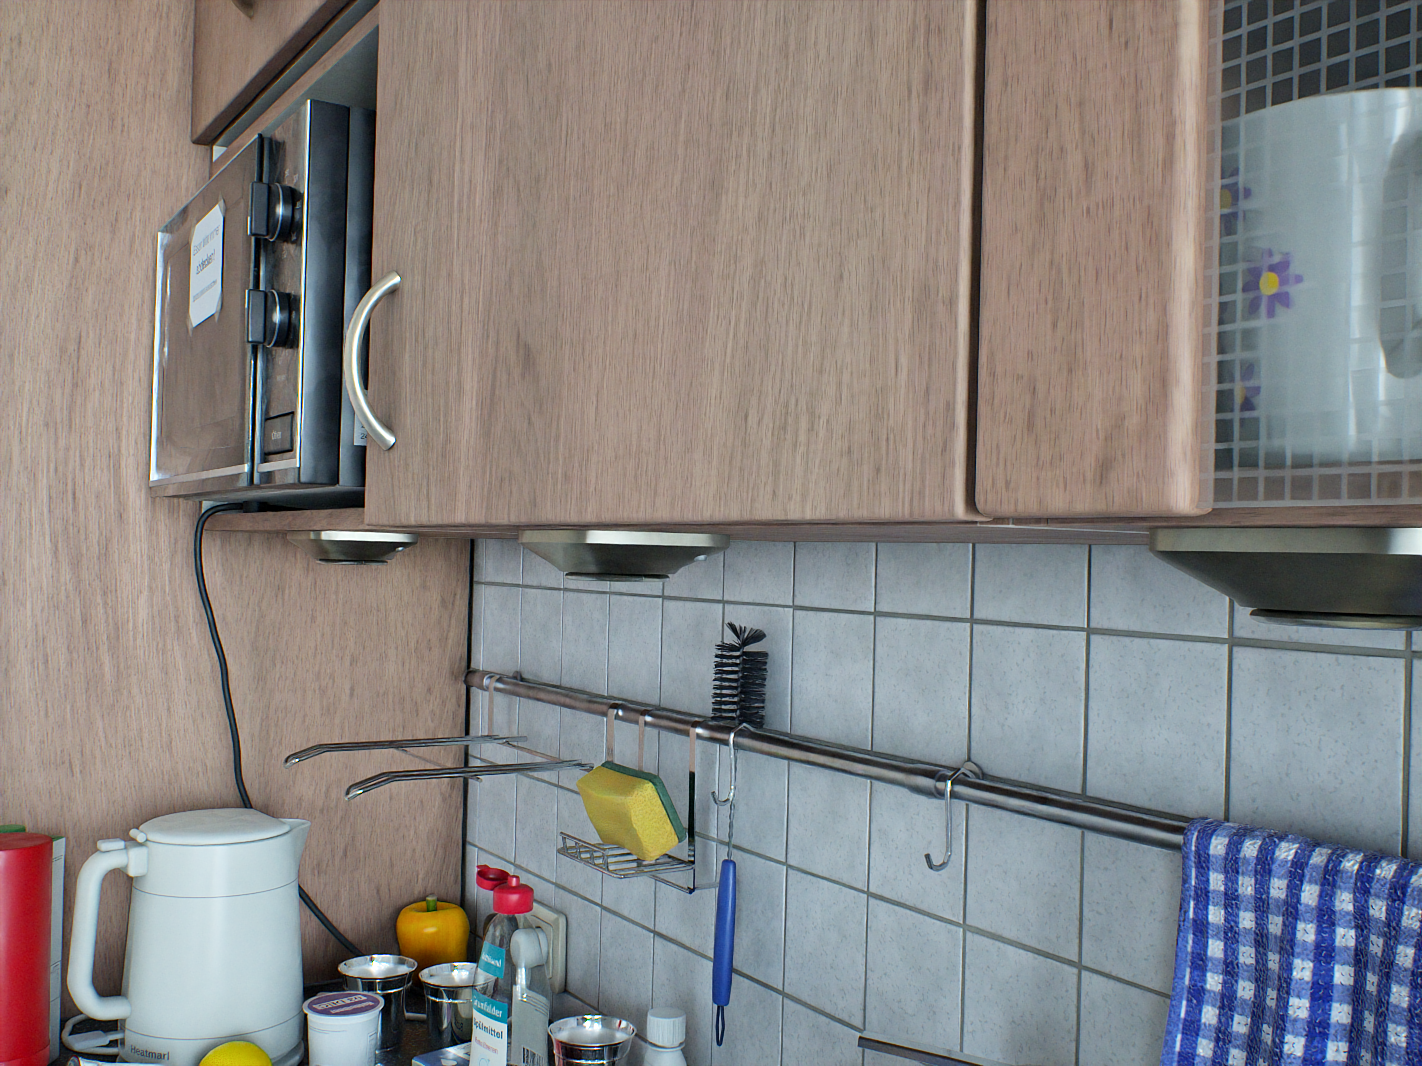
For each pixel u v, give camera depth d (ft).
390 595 5.219
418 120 2.915
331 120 3.243
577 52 2.294
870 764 3.098
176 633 4.811
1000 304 1.447
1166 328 1.266
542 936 4.686
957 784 2.859
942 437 1.517
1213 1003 2.302
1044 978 2.838
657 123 2.063
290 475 3.262
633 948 4.262
